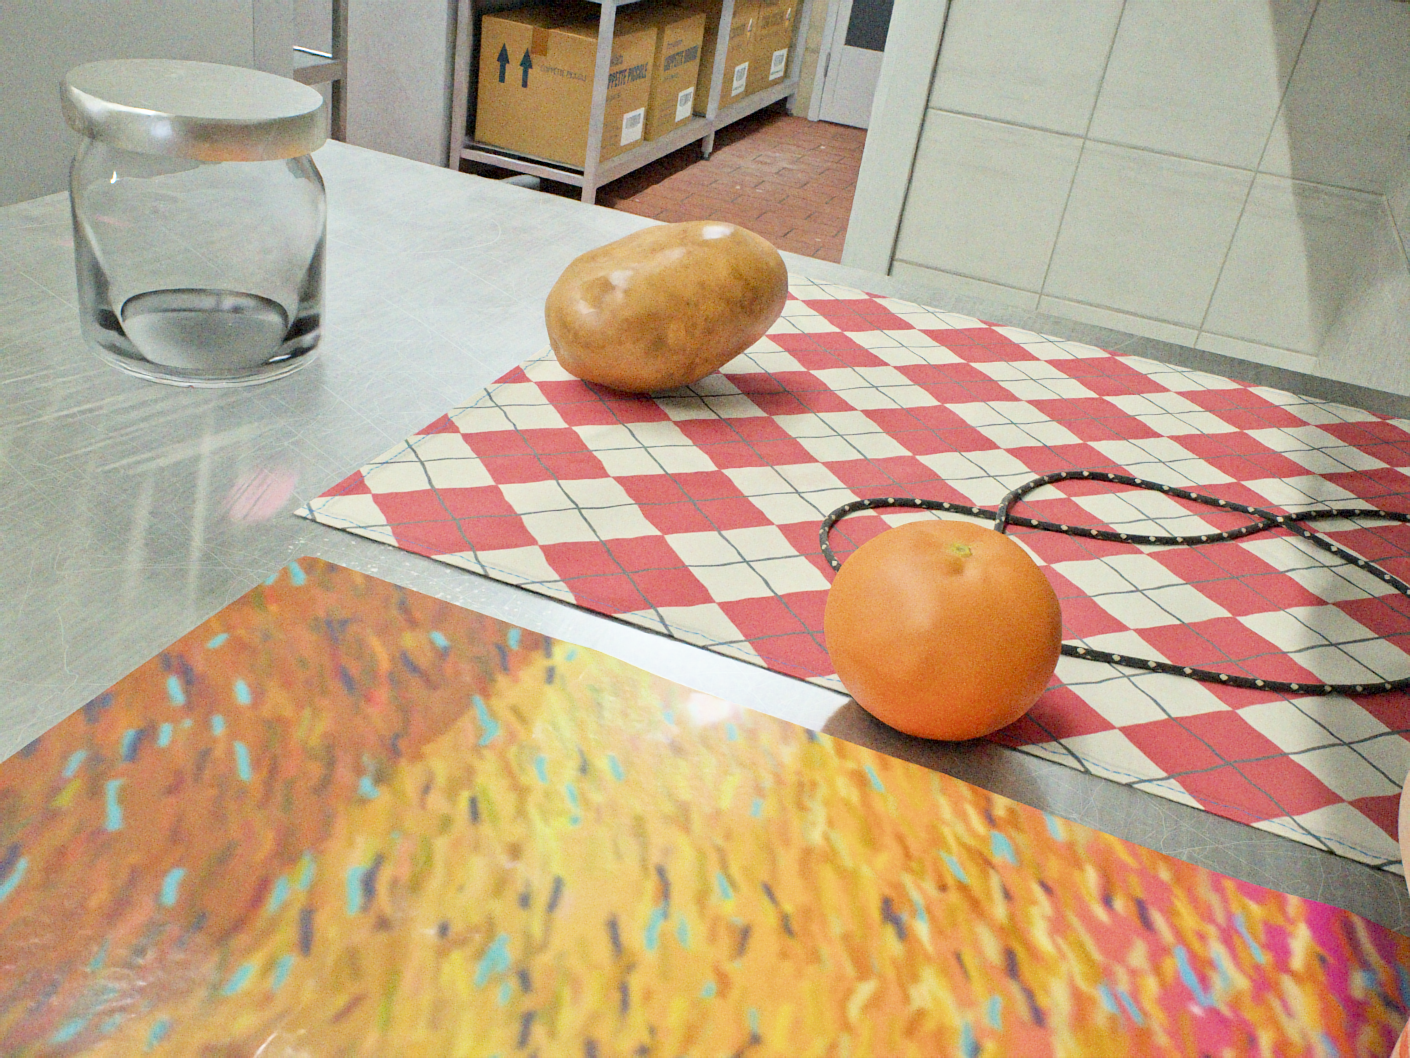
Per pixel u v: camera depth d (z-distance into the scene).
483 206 0.779
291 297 0.615
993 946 0.317
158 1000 0.273
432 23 3.833
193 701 0.354
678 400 0.571
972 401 0.613
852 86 5.517
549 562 0.439
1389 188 1.618
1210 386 0.674
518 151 3.974
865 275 0.763
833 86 5.539
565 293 0.538
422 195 0.781
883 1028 0.291
